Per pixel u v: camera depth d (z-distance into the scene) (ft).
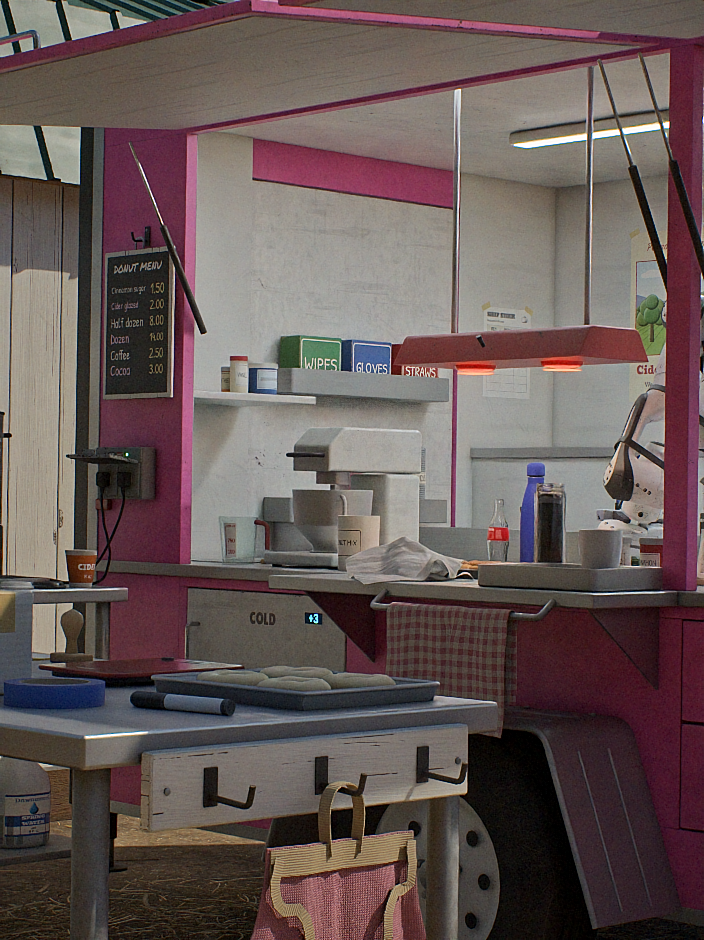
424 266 21.330
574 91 17.227
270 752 7.370
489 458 21.573
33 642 23.331
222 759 7.223
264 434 19.889
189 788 7.125
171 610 17.764
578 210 22.369
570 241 22.441
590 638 14.514
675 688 13.988
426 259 21.349
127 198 18.295
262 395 18.507
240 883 19.939
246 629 17.066
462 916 14.469
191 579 17.584
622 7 12.252
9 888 19.509
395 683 8.288
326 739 7.552
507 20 12.491
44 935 17.472
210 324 19.375
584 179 21.963
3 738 7.222
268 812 7.365
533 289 22.371
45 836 17.498
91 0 24.932
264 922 7.206
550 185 22.421
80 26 24.198
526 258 22.295
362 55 13.647
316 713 7.713
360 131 19.278
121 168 18.363
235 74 14.215
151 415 18.004
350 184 20.572
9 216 23.098
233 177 19.556
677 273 14.038
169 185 17.886
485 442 21.876
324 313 20.403
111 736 6.983
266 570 16.857
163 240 17.930
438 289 21.468
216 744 7.286
